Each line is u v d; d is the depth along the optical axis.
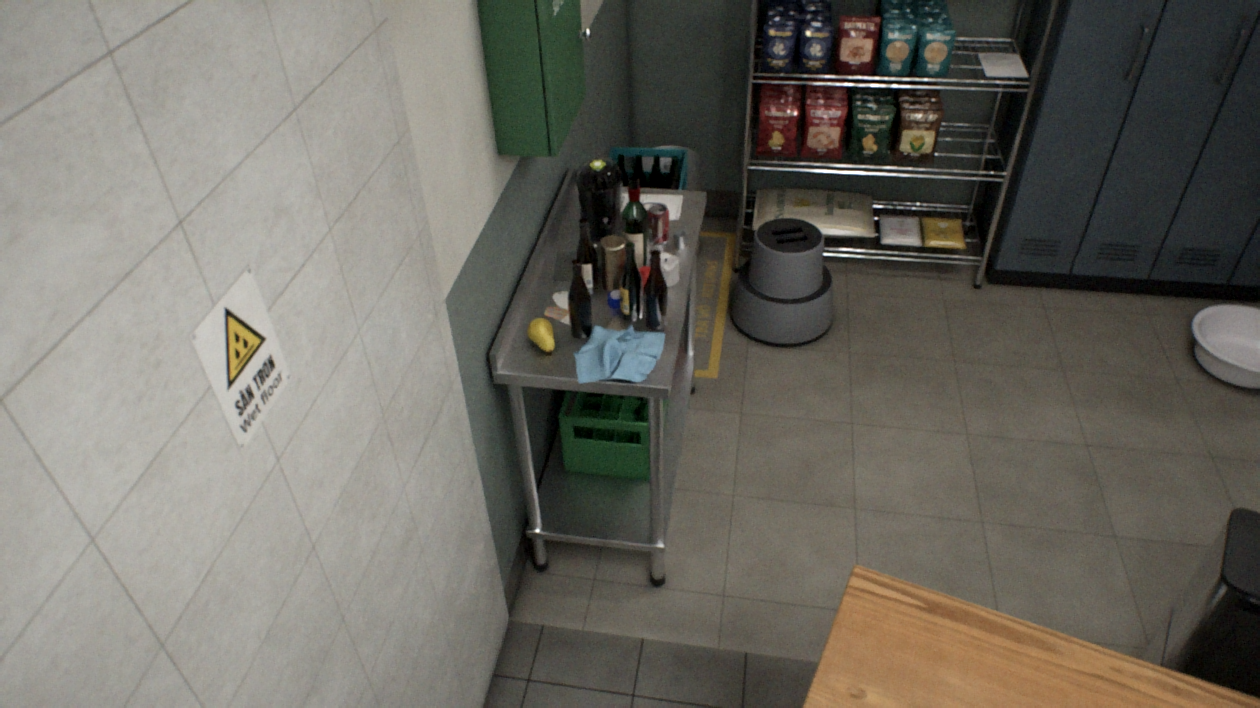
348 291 1.459
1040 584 2.695
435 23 1.728
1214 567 1.927
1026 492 2.968
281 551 1.315
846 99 3.530
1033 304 3.735
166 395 1.028
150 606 1.031
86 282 0.893
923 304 3.765
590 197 2.581
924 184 4.063
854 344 3.584
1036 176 3.468
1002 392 3.338
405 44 1.599
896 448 3.143
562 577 2.783
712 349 3.594
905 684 1.470
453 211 1.912
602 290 2.498
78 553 0.912
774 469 3.091
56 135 0.840
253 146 1.159
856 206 3.935
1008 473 3.034
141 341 0.979
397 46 1.566
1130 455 3.074
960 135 3.887
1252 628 1.846
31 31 0.803
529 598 2.729
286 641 1.352
